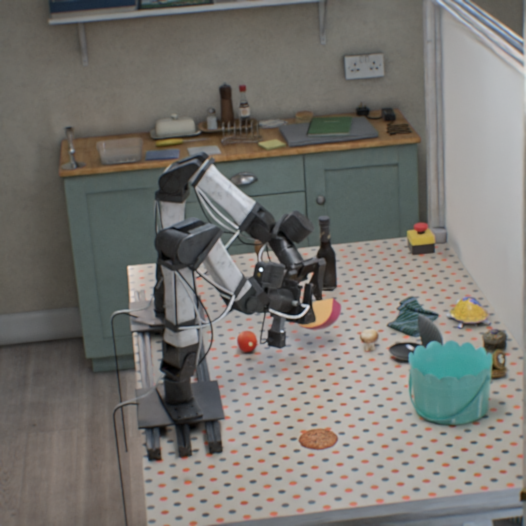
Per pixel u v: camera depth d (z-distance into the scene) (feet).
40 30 16.967
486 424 10.248
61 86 17.241
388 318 12.126
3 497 14.721
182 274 10.226
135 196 16.507
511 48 10.291
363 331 11.533
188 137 17.178
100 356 17.163
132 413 16.312
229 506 9.422
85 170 16.232
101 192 16.443
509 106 10.993
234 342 11.873
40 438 15.888
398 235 17.057
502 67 11.078
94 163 16.423
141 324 12.057
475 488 9.430
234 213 11.677
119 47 17.148
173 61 17.285
